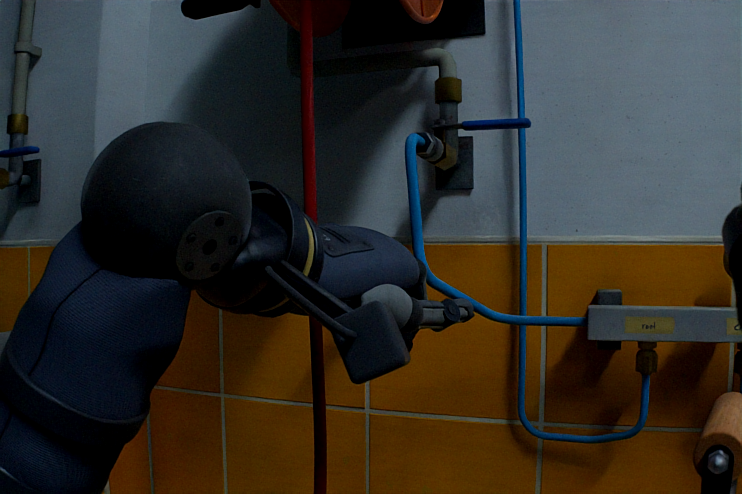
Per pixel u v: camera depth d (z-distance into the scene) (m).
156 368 0.260
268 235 0.280
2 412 0.241
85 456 0.252
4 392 0.237
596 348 0.658
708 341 0.551
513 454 0.690
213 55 0.832
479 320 0.703
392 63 0.701
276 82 0.798
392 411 0.742
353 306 0.350
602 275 0.655
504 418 0.694
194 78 0.843
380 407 0.746
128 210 0.227
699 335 0.554
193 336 0.838
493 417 0.698
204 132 0.260
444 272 0.716
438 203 0.725
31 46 0.796
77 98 0.794
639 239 0.641
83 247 0.249
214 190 0.238
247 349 0.808
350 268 0.341
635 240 0.642
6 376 0.238
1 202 0.852
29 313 0.242
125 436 0.261
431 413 0.724
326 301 0.254
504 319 0.627
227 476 0.824
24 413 0.235
